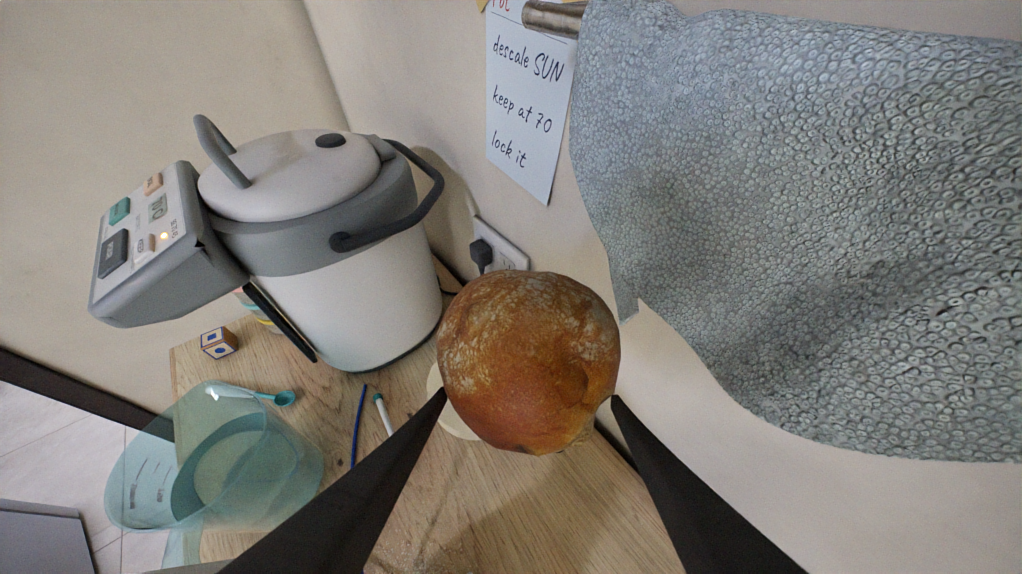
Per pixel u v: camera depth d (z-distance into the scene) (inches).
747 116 3.94
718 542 2.96
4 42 17.80
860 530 8.11
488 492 14.87
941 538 6.72
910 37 2.94
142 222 11.24
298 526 3.05
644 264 6.37
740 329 5.03
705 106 4.21
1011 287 2.61
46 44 18.61
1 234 21.75
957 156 2.82
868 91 3.08
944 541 6.71
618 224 6.45
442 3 11.39
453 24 11.45
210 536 13.83
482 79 11.60
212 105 24.25
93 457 46.75
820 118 3.43
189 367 19.32
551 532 13.85
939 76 2.78
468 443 16.32
